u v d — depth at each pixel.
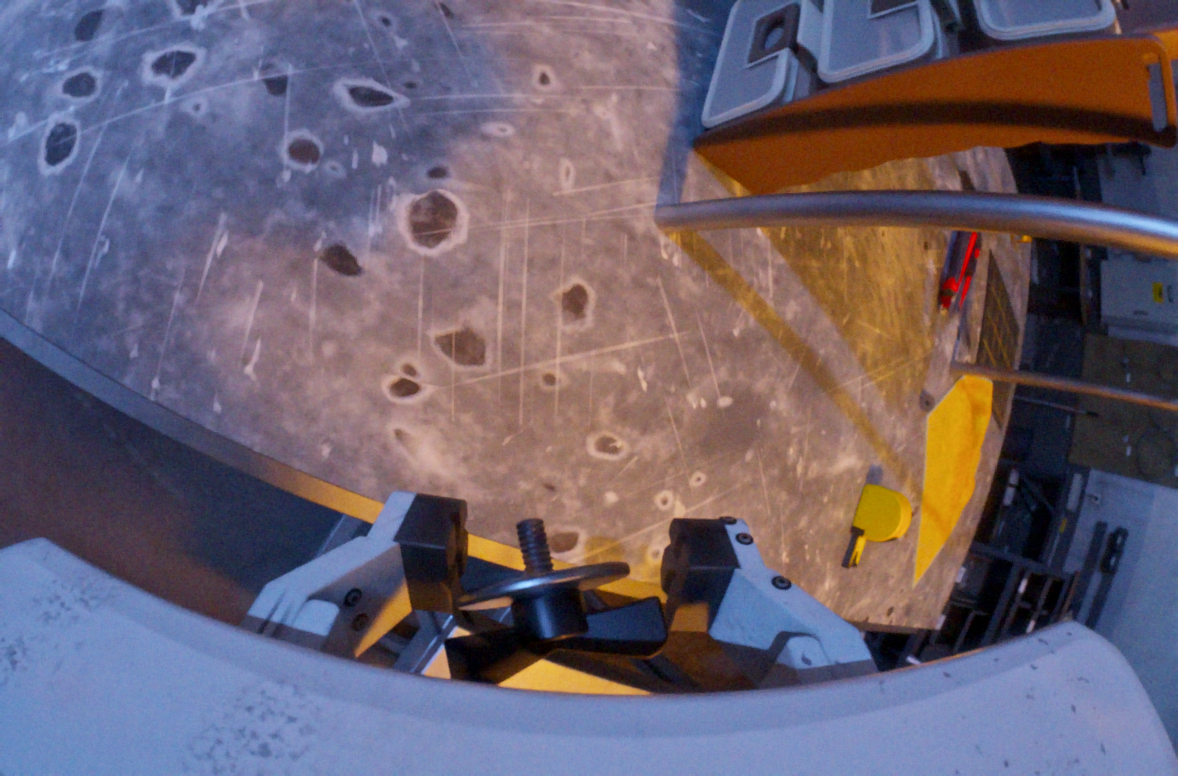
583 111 0.220
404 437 0.206
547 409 0.237
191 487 0.766
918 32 0.405
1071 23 0.060
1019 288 0.683
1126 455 2.077
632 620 0.083
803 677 0.054
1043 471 2.467
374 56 0.169
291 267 0.172
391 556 0.074
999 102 0.112
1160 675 1.126
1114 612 1.784
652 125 0.240
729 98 0.263
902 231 0.386
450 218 0.200
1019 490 2.865
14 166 0.088
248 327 0.167
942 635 1.772
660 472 0.277
